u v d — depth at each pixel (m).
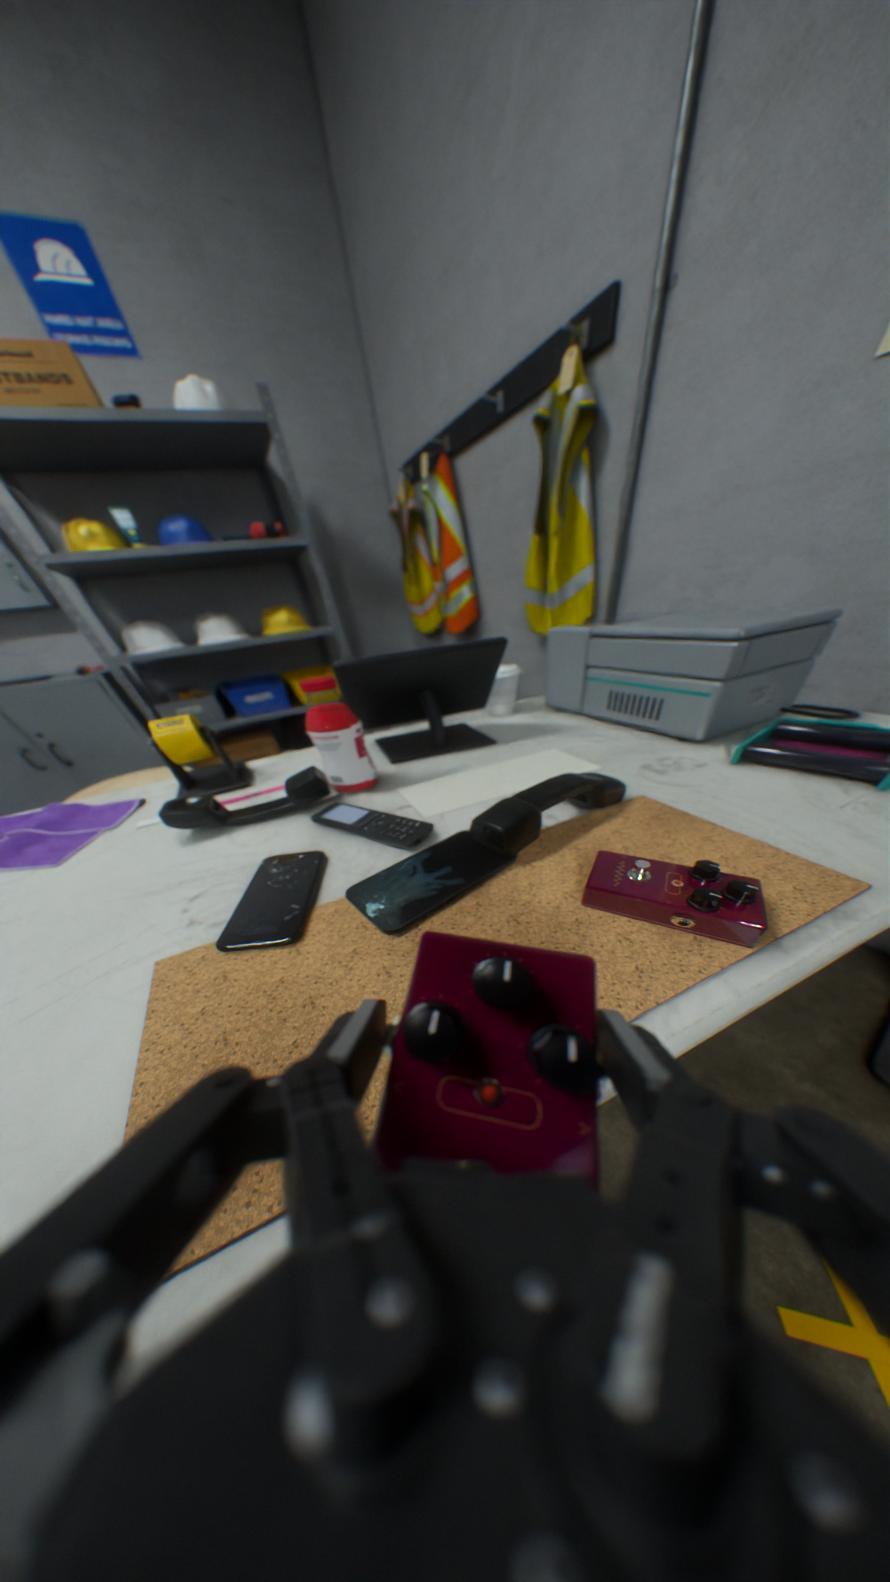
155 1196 0.064
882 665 0.688
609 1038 0.111
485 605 1.580
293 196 1.263
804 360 0.612
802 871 0.320
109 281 1.223
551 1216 0.057
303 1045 0.238
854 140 0.500
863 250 0.528
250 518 1.686
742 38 0.535
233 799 0.593
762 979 0.246
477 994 0.120
